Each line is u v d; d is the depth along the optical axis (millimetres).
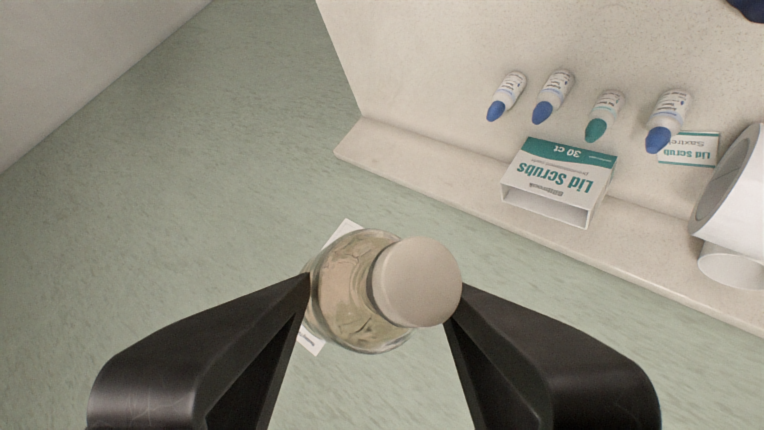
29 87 1085
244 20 1207
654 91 359
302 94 881
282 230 666
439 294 108
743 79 308
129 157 950
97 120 1117
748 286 376
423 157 635
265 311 98
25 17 1026
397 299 104
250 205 725
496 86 473
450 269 111
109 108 1138
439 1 426
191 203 779
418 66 532
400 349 492
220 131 895
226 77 1033
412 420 443
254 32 1138
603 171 439
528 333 84
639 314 435
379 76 606
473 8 407
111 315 672
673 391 388
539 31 382
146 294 675
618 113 377
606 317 443
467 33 437
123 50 1229
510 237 534
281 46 1040
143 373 67
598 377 67
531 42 397
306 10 1118
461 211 581
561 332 84
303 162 749
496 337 87
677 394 386
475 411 102
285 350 116
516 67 433
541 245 514
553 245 494
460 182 585
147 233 767
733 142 351
